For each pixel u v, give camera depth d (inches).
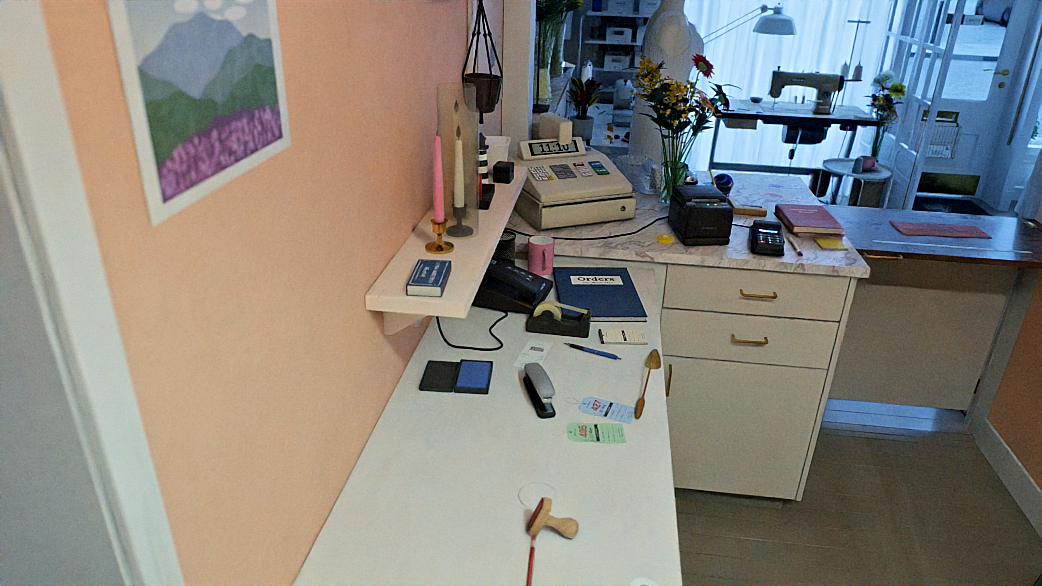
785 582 85.12
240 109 30.44
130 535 24.43
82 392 21.85
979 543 91.18
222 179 29.47
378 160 49.68
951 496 99.16
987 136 216.77
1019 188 222.16
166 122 25.38
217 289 29.93
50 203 19.66
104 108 22.26
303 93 36.73
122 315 23.95
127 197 23.73
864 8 194.48
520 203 89.41
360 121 45.47
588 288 74.66
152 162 24.78
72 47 20.68
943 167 223.09
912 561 88.26
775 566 87.37
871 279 106.46
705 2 201.20
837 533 92.53
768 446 90.22
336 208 42.61
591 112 186.95
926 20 171.60
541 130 95.42
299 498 40.40
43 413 22.16
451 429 53.43
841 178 204.36
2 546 25.35
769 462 91.23
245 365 32.89
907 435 111.86
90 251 21.41
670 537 43.95
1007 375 103.88
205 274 28.91
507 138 76.31
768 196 99.85
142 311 25.02
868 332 110.15
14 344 21.11
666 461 50.55
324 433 43.53
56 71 20.15
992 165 218.87
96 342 21.98
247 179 31.71
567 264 81.78
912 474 103.35
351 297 46.45
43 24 18.84
